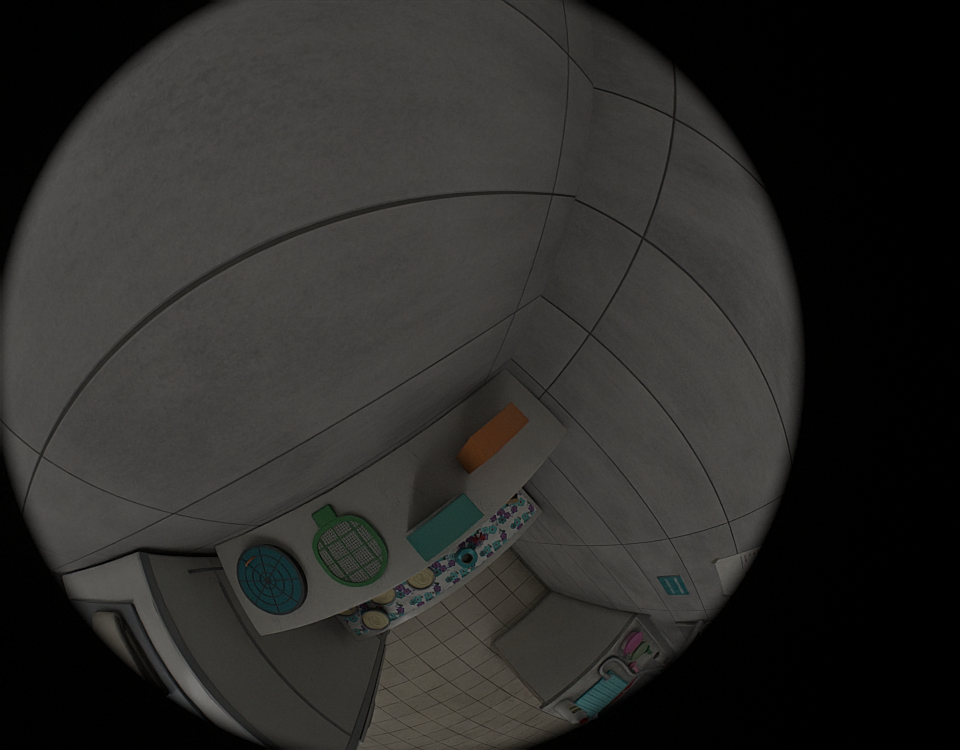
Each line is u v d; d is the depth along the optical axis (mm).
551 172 165
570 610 566
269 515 333
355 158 87
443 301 216
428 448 447
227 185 63
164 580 134
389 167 100
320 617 234
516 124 105
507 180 148
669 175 76
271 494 278
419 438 461
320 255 118
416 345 240
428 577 538
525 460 413
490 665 547
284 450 224
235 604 241
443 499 383
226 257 85
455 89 71
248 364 133
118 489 88
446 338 269
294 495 329
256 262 97
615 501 360
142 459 103
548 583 898
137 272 55
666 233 129
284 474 260
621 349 277
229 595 251
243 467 198
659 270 165
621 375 292
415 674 567
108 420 69
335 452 301
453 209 145
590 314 310
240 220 78
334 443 281
